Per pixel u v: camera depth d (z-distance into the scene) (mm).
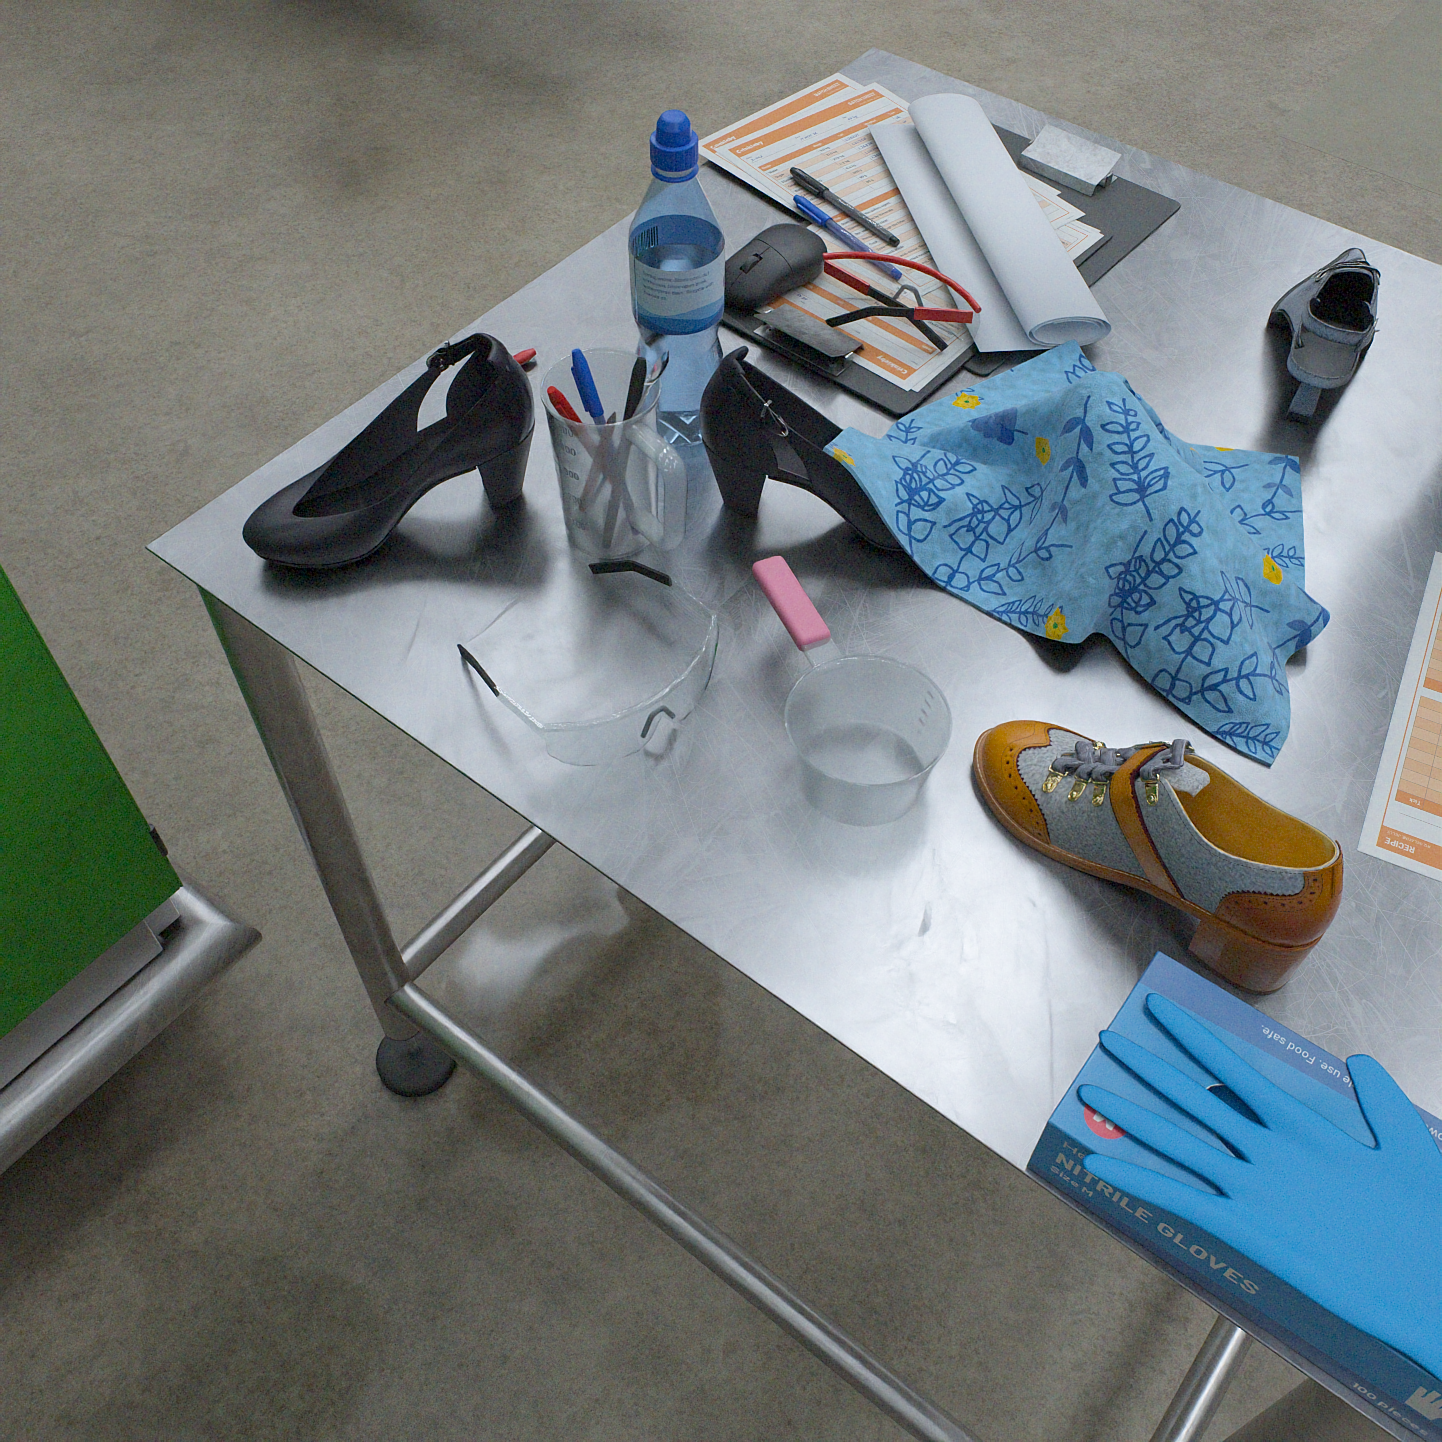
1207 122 3185
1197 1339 1609
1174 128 3169
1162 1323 1619
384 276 2816
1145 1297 1637
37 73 3281
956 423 1154
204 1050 1814
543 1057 1812
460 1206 1695
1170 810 810
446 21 3442
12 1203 1694
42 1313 1618
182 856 1991
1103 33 3428
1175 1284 1646
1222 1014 770
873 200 1342
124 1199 1698
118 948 1553
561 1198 1702
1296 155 3105
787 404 1050
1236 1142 723
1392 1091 740
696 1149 1740
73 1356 1590
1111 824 854
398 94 3235
